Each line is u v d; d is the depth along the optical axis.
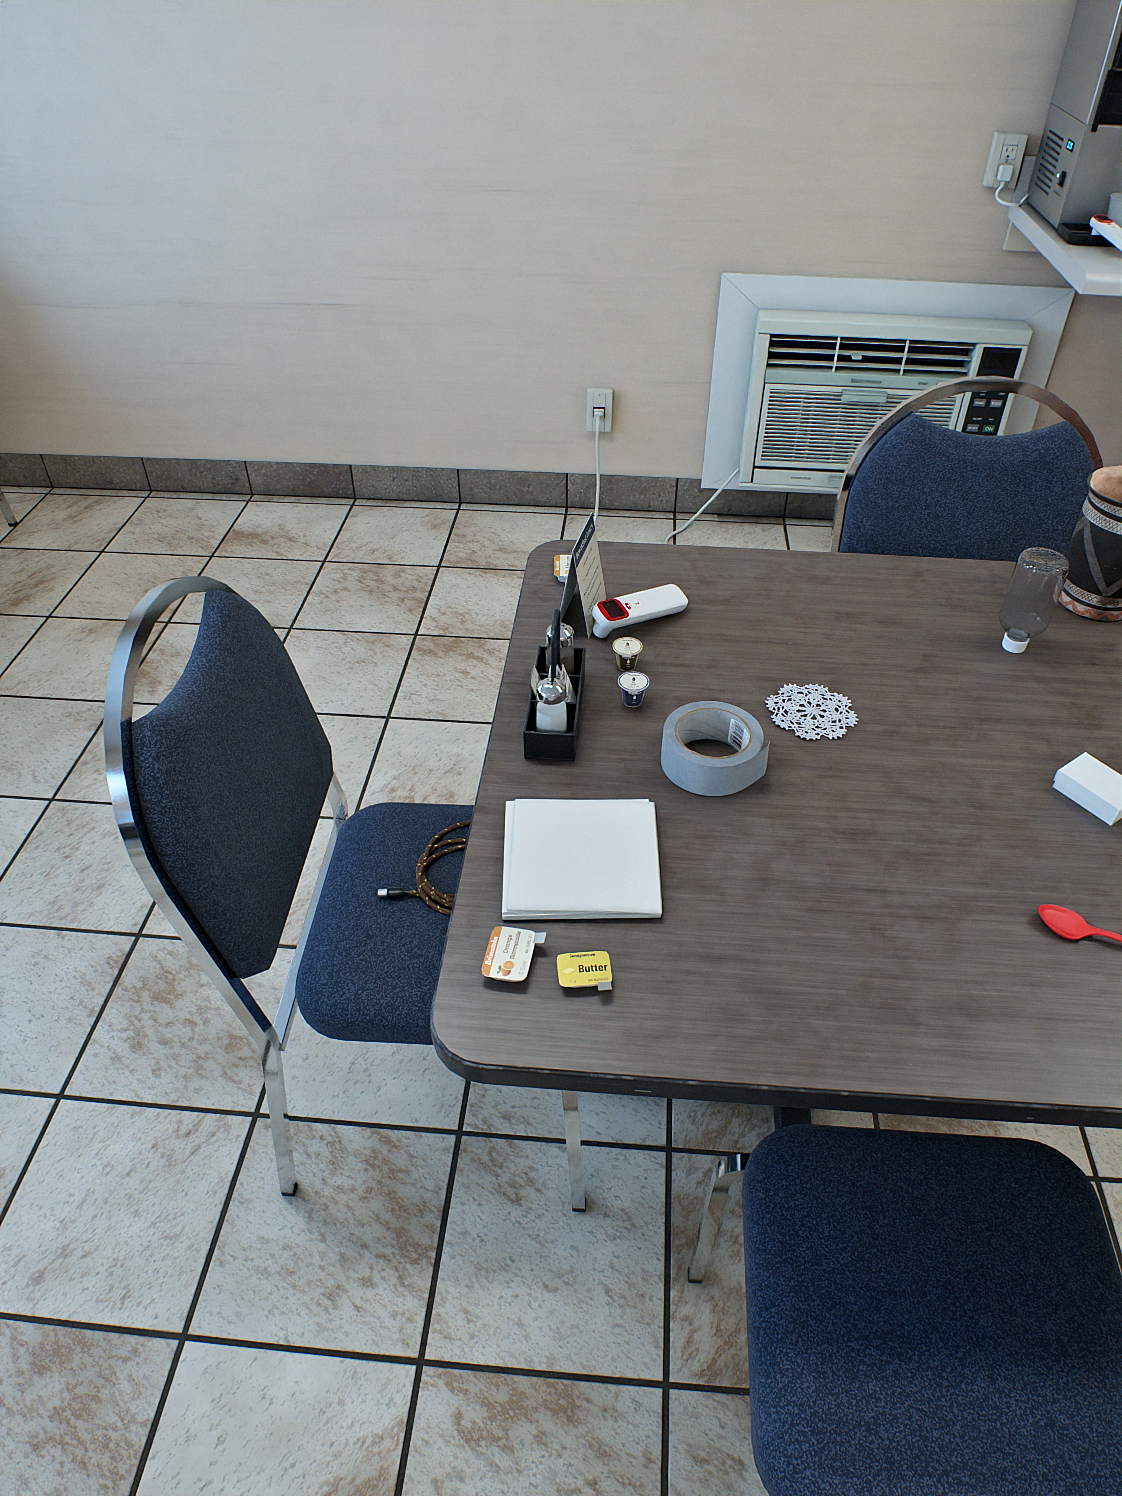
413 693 2.416
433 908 1.324
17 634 2.594
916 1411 0.896
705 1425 1.287
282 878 1.225
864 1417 0.893
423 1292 1.409
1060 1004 0.895
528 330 2.752
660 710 1.201
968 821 1.066
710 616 1.349
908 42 2.238
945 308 2.605
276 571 2.823
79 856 2.020
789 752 1.146
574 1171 1.406
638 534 2.984
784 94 2.329
